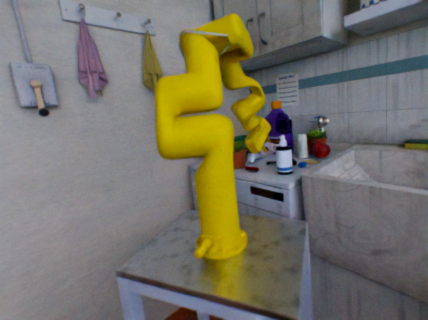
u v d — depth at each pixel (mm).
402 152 881
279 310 351
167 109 487
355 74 1065
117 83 960
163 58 1103
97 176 919
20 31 733
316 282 794
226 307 387
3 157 733
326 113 1194
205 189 481
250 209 893
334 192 652
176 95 488
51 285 831
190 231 612
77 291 887
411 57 914
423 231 520
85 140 886
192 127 463
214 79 507
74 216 870
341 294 741
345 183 624
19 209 763
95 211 918
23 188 768
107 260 957
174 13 1137
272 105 1189
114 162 962
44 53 794
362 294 691
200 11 1246
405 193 529
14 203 754
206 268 460
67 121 844
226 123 475
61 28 825
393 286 589
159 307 1132
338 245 675
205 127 463
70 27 843
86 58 833
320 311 803
